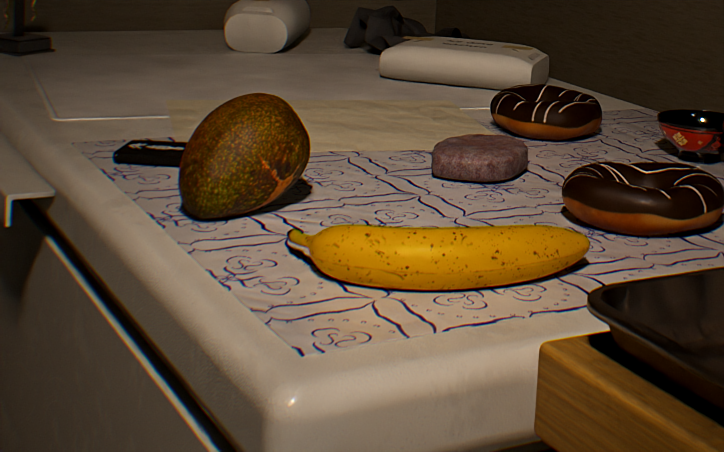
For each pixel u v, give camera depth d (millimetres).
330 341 638
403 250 707
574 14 1658
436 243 712
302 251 779
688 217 850
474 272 715
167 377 753
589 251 818
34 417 1035
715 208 869
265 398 588
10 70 1315
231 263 748
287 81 1350
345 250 712
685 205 850
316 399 587
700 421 503
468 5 1892
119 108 1158
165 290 720
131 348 794
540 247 738
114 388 826
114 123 1101
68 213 908
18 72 1307
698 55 1448
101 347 854
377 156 1040
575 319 695
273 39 1534
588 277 765
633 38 1551
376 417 602
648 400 520
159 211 844
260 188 830
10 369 1120
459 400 626
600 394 537
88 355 884
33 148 1023
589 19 1629
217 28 1791
